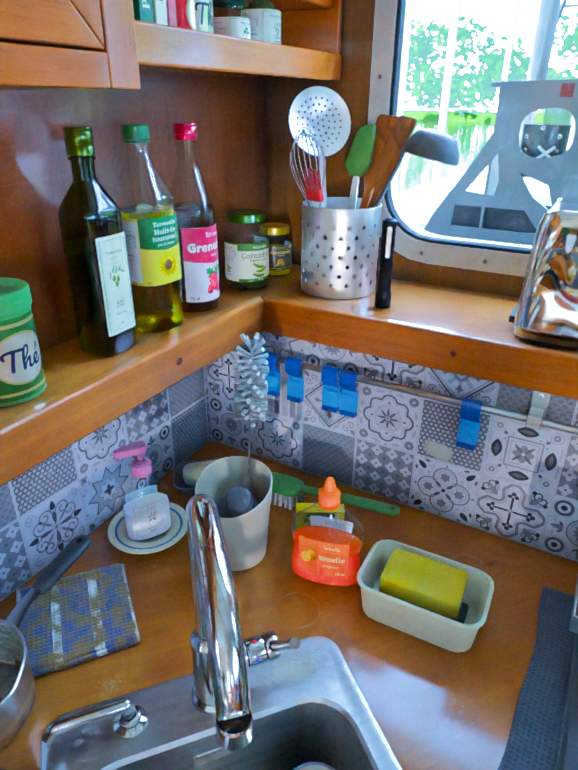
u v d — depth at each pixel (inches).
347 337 34.85
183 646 29.06
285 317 36.58
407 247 41.50
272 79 41.90
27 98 26.37
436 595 28.74
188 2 28.96
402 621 29.44
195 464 41.04
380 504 36.47
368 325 33.82
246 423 44.10
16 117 26.11
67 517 34.61
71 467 33.97
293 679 27.25
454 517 37.85
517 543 36.07
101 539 36.13
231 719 15.56
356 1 37.09
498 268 38.90
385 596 28.98
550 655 28.60
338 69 38.69
